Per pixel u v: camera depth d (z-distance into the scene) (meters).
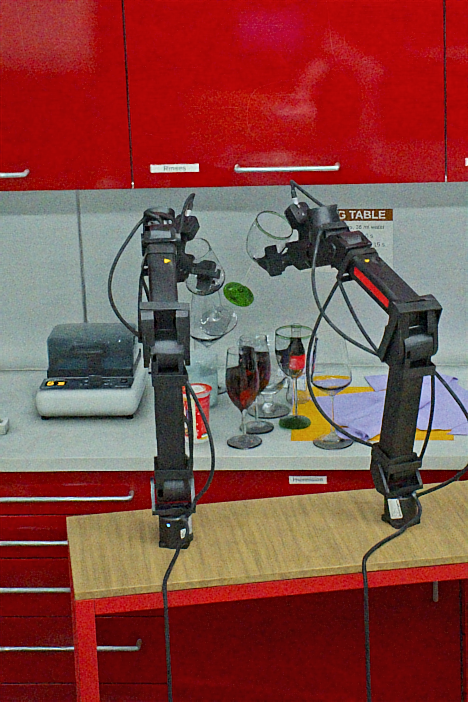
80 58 3.538
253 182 3.567
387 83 3.497
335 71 3.500
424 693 3.578
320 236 3.294
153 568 3.099
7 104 3.573
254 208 3.921
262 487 3.505
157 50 3.521
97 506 3.545
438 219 3.891
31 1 3.520
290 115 3.528
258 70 3.513
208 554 3.146
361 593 3.539
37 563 3.585
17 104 3.572
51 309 4.018
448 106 3.497
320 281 3.948
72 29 3.526
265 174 3.561
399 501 3.212
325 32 3.484
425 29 3.465
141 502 3.535
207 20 3.498
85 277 3.993
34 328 4.032
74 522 3.307
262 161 3.555
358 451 3.482
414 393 3.154
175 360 3.100
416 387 3.150
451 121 3.503
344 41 3.484
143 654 3.612
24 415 3.761
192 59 3.519
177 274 3.383
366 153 3.533
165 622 3.013
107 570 3.099
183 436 3.148
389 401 3.174
